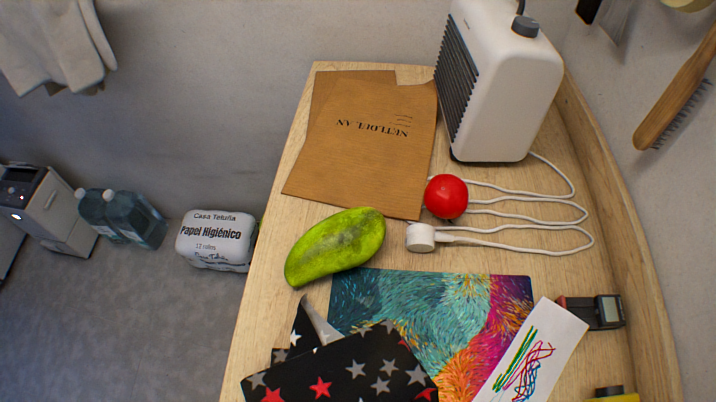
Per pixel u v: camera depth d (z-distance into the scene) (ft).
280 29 2.196
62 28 1.477
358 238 1.292
